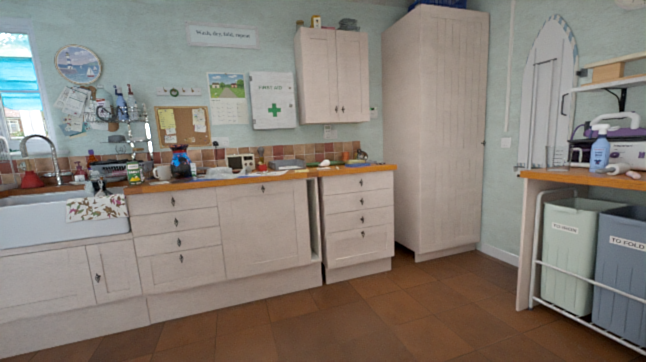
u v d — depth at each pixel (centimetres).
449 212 250.9
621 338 137.0
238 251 191.2
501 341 152.3
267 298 206.7
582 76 179.9
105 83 203.9
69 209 152.9
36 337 162.9
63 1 190.0
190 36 216.5
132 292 172.4
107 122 204.3
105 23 199.1
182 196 174.1
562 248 158.2
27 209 148.7
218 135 233.8
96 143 207.1
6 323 157.4
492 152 247.7
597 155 141.0
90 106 202.0
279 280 208.7
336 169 205.1
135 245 169.3
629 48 158.4
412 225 252.0
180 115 221.7
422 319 173.9
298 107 250.3
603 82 154.1
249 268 194.5
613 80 150.2
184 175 184.3
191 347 160.0
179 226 176.0
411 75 232.0
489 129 248.2
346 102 240.6
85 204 155.7
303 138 258.0
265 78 225.5
